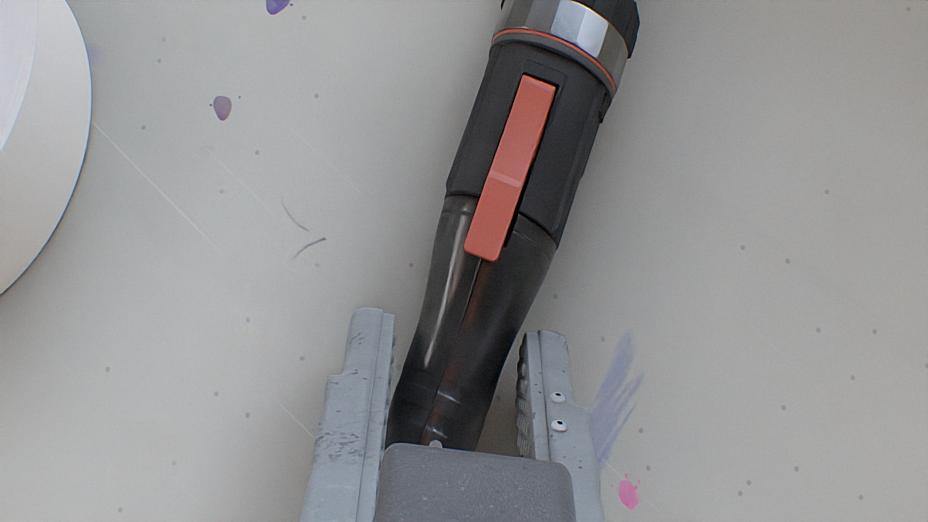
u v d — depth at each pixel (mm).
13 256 327
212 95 350
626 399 321
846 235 330
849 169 335
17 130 300
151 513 319
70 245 340
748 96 342
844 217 332
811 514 311
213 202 341
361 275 334
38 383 329
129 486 321
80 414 327
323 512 230
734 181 336
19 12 305
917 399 317
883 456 314
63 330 333
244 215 340
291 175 342
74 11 360
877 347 321
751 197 334
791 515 311
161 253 338
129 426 325
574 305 329
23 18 305
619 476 316
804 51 345
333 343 329
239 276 335
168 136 347
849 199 333
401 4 354
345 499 235
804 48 346
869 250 329
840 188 334
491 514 182
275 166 343
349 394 269
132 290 335
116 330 333
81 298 335
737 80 344
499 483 189
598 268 331
